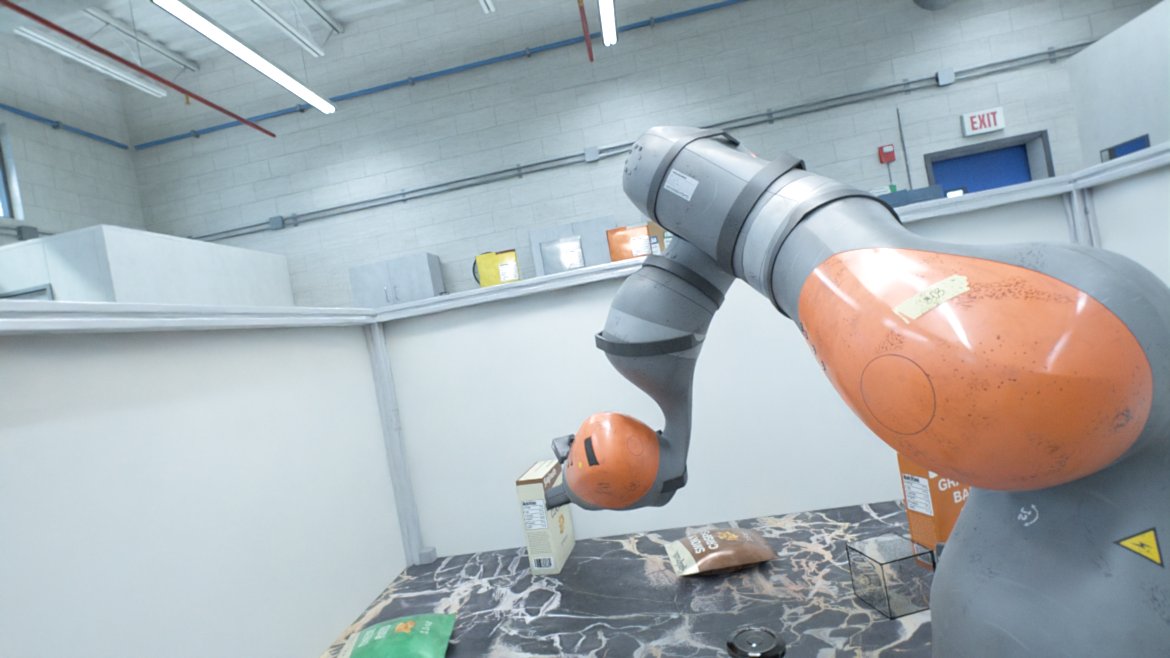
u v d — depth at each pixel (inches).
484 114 215.18
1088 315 12.92
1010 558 15.83
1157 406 13.06
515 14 212.66
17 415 21.32
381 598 42.78
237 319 31.97
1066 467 13.14
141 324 25.87
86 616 22.47
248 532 31.55
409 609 40.05
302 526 36.08
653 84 207.06
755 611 31.92
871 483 44.19
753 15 202.06
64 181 203.33
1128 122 171.09
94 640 22.61
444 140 217.40
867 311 15.48
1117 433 12.84
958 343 13.28
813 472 44.75
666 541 43.92
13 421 21.15
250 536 31.64
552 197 212.81
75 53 176.39
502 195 215.17
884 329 14.79
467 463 48.63
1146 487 14.57
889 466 43.97
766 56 201.90
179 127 231.06
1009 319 13.13
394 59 218.99
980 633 15.36
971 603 15.84
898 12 196.08
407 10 217.81
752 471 45.39
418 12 217.29
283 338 37.50
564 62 210.88
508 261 60.69
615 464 28.02
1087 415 12.45
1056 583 14.69
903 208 42.18
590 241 198.86
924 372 13.68
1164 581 13.78
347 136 222.21
